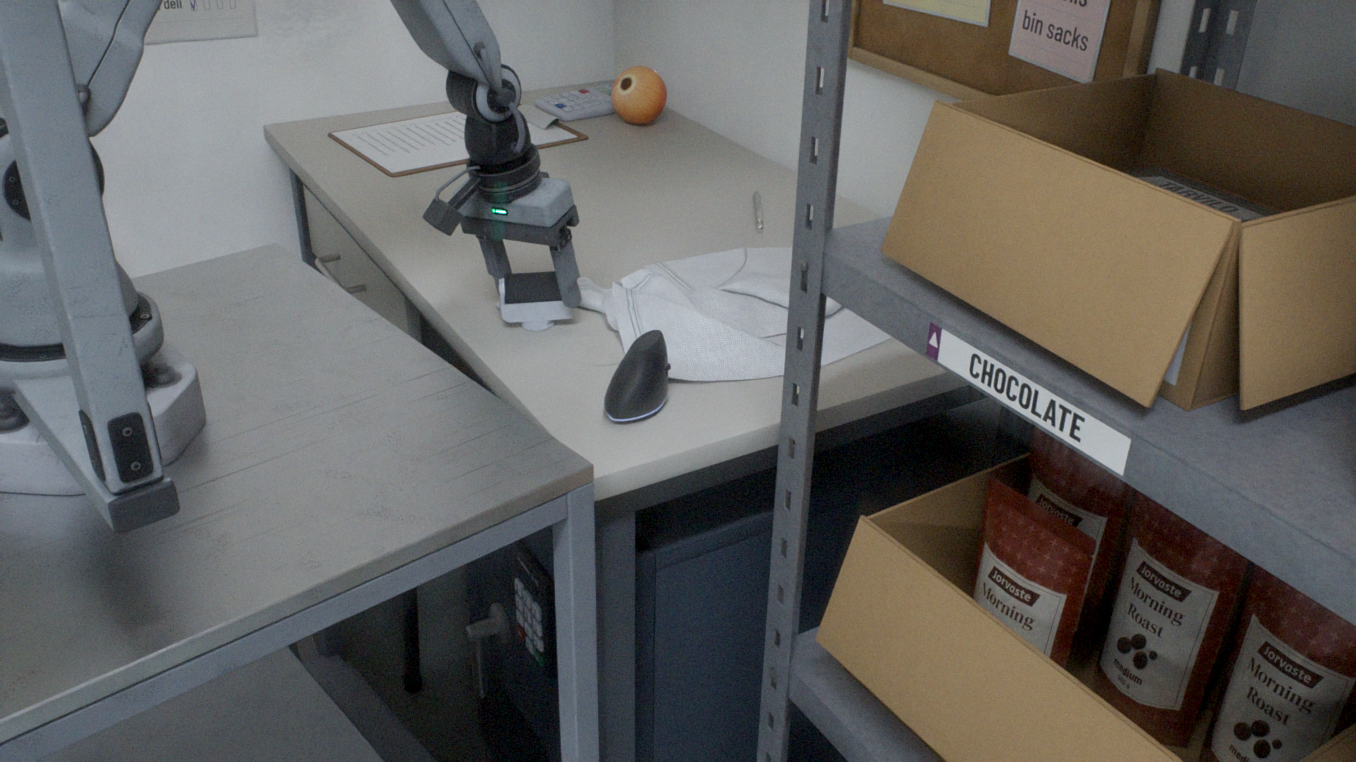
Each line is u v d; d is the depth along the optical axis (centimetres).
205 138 179.0
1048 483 104.1
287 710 132.6
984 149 77.7
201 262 125.5
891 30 143.8
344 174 162.0
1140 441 66.5
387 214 149.6
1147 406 66.6
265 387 102.9
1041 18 123.3
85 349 67.9
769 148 174.1
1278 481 62.4
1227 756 92.3
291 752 127.3
